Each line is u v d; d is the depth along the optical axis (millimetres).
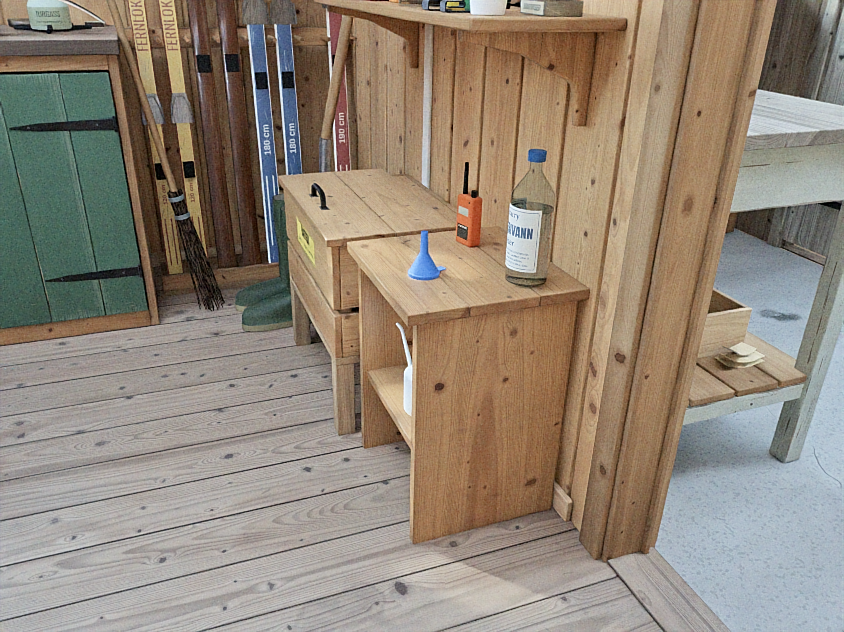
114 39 1883
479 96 1620
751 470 1670
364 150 2539
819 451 1743
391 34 2106
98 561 1374
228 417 1823
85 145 1970
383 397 1520
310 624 1252
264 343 2186
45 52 1838
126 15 2359
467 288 1290
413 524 1407
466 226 1467
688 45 978
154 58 2433
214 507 1518
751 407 1572
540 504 1516
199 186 2671
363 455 1691
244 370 2037
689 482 1625
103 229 2082
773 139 1227
